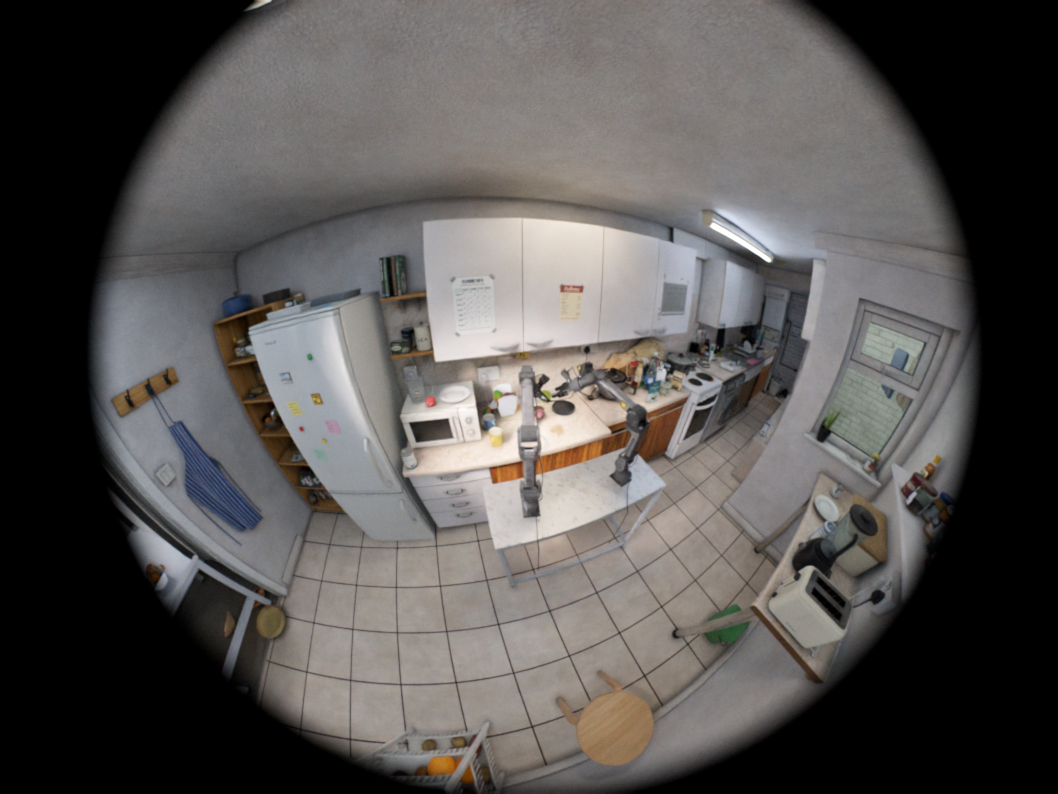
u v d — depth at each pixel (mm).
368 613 591
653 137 442
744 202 667
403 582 896
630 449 909
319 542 919
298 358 625
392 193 862
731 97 167
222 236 354
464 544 1298
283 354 588
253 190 272
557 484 1011
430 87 246
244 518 403
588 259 1231
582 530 1437
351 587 712
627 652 498
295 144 226
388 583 852
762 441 1344
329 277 1032
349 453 838
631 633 612
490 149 608
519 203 1278
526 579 986
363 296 930
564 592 961
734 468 1699
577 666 465
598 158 665
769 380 2913
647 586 903
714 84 156
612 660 469
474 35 130
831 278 533
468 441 1315
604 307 1376
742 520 1083
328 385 712
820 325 656
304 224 804
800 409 803
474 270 1067
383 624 561
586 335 1405
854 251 348
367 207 952
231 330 651
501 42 154
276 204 445
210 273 429
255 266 737
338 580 715
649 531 1331
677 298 1565
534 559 1217
